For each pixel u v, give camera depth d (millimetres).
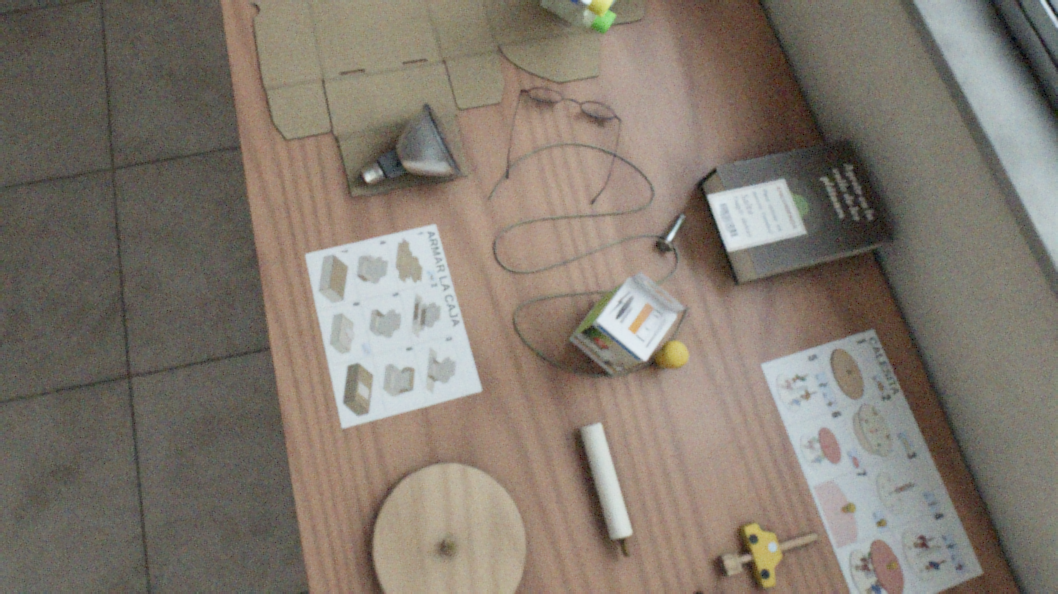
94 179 1746
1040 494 815
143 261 1678
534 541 834
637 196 1015
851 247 943
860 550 852
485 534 820
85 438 1520
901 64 925
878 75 965
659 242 978
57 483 1481
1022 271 802
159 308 1639
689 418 901
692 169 1037
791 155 991
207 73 1880
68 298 1632
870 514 869
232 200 1752
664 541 843
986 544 864
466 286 948
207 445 1534
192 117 1828
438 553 808
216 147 1802
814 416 912
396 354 907
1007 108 811
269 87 1037
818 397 922
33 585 1405
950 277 899
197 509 1484
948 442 910
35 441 1510
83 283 1647
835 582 837
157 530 1462
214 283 1671
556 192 1009
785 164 984
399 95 1046
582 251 978
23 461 1493
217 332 1628
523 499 852
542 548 832
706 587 826
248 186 980
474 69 1072
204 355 1607
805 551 848
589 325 852
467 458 865
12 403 1535
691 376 922
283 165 995
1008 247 815
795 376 930
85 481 1487
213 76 1877
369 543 821
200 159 1786
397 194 991
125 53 1885
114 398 1556
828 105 1066
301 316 918
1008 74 830
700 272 978
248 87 1037
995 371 854
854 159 995
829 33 1041
